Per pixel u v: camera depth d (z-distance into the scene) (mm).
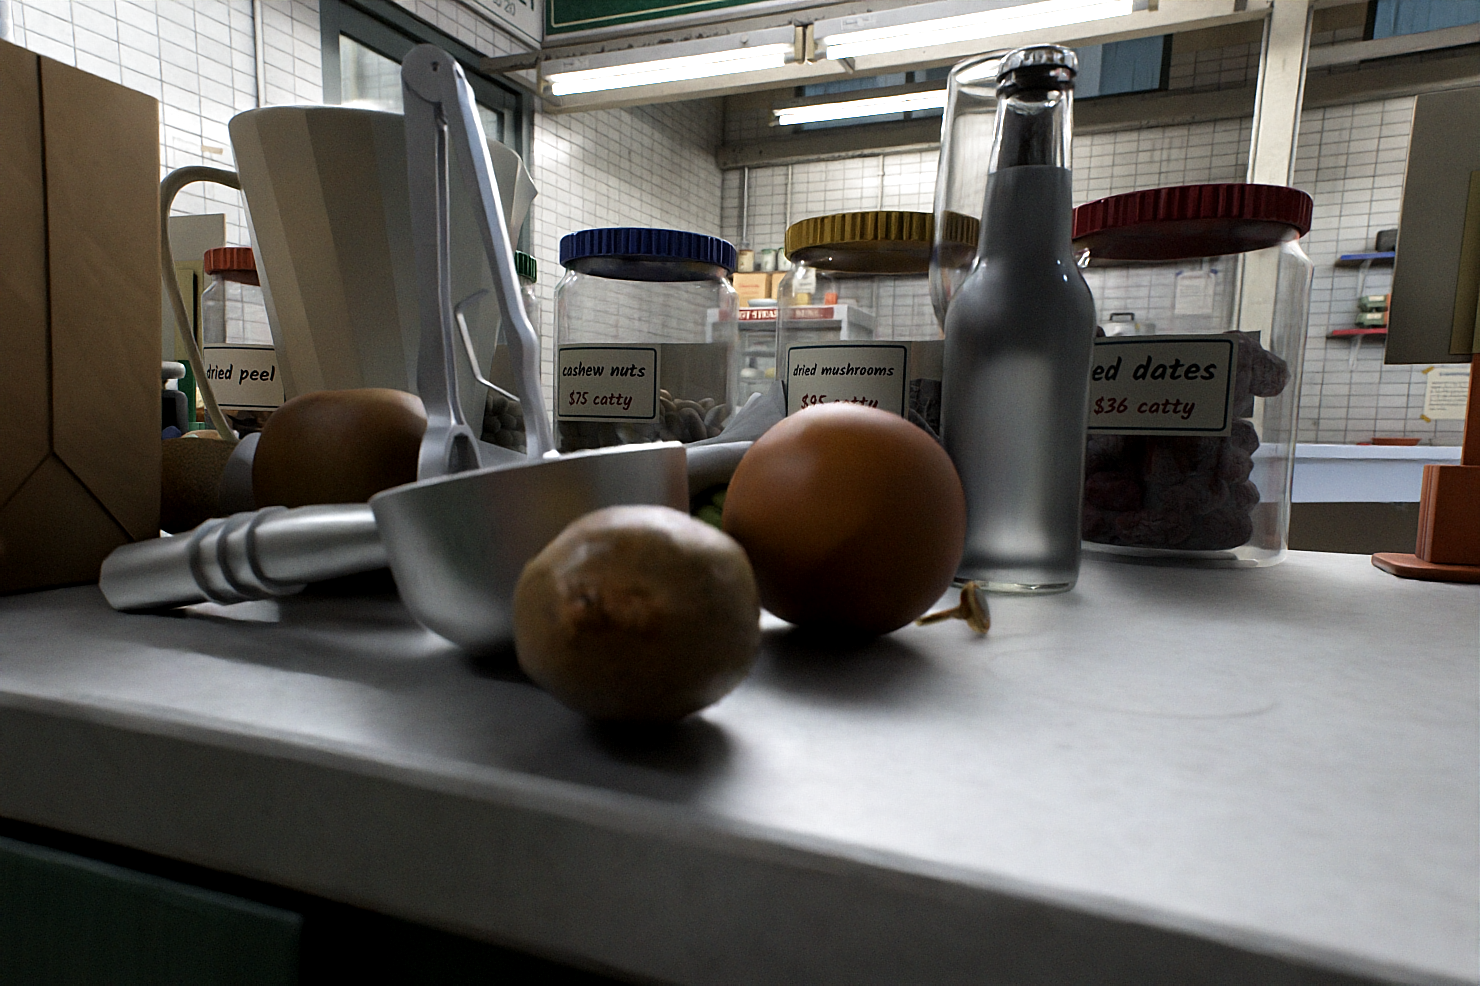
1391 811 167
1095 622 324
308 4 2926
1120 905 130
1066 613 339
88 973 211
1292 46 2932
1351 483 2041
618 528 175
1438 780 184
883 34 3006
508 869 166
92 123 332
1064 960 130
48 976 217
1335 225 4367
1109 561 485
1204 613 347
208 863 197
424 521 220
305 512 273
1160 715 218
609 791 162
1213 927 126
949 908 136
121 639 262
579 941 162
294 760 185
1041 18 2805
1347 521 2495
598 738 189
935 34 2922
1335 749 199
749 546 269
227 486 372
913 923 138
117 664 237
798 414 281
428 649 259
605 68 3348
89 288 334
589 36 3798
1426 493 475
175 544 287
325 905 195
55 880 214
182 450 441
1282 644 299
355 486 318
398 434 324
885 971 140
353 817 180
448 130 461
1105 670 258
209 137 2658
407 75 305
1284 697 237
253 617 294
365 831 179
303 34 2913
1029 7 2813
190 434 595
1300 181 4407
